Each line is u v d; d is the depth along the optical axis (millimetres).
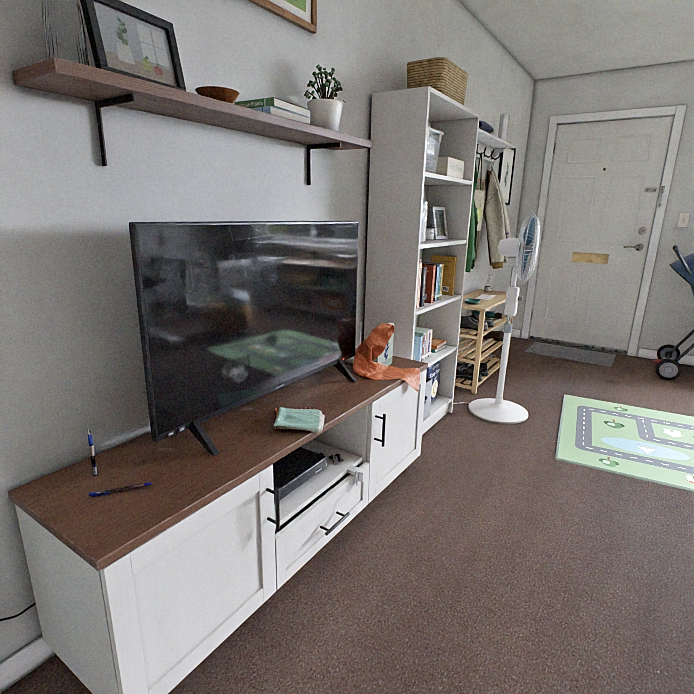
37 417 1156
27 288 1087
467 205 2591
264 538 1317
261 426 1457
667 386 3485
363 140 1794
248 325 1418
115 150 1201
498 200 3500
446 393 2924
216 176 1479
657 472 2288
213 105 1204
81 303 1197
